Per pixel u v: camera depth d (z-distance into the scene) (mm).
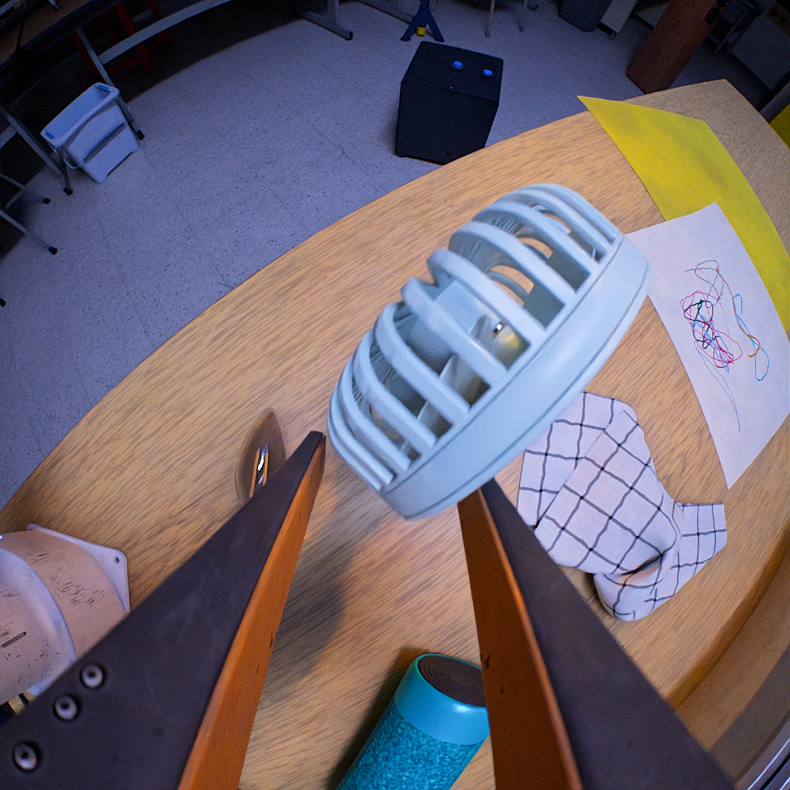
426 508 74
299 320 272
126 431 251
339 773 208
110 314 1025
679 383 280
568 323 55
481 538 73
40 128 1215
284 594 62
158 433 252
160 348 264
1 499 884
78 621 166
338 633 234
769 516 261
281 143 1168
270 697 221
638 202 315
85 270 1051
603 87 1377
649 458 246
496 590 58
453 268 58
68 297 1030
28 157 1169
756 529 258
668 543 204
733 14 1263
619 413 266
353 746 215
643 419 272
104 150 1012
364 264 282
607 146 329
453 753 157
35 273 1043
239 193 1119
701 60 1745
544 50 1413
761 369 289
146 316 1029
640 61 1272
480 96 825
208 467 250
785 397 286
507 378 57
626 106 353
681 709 230
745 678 195
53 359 988
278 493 68
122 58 1280
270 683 223
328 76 1259
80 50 926
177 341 265
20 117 1254
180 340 266
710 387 281
